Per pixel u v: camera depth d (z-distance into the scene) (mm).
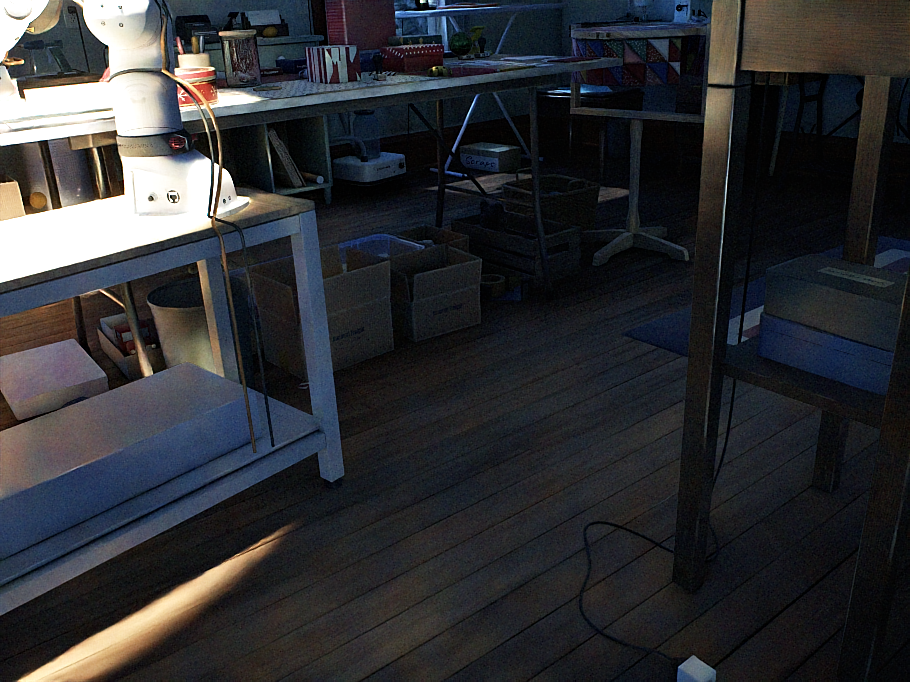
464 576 1464
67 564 1324
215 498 1516
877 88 1353
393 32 2764
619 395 2087
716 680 1218
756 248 3185
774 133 4368
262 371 1477
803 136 4015
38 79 3230
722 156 1118
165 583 1482
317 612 1394
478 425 1978
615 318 2575
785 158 4410
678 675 1209
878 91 1353
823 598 1368
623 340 2411
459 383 2194
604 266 3061
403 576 1471
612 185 4313
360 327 2319
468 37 2287
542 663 1265
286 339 2259
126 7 1273
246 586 1465
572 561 1489
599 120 4184
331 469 1720
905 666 1224
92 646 1341
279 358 2325
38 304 1196
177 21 3767
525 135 5434
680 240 3329
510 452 1853
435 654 1293
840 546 1492
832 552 1477
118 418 1534
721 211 1144
